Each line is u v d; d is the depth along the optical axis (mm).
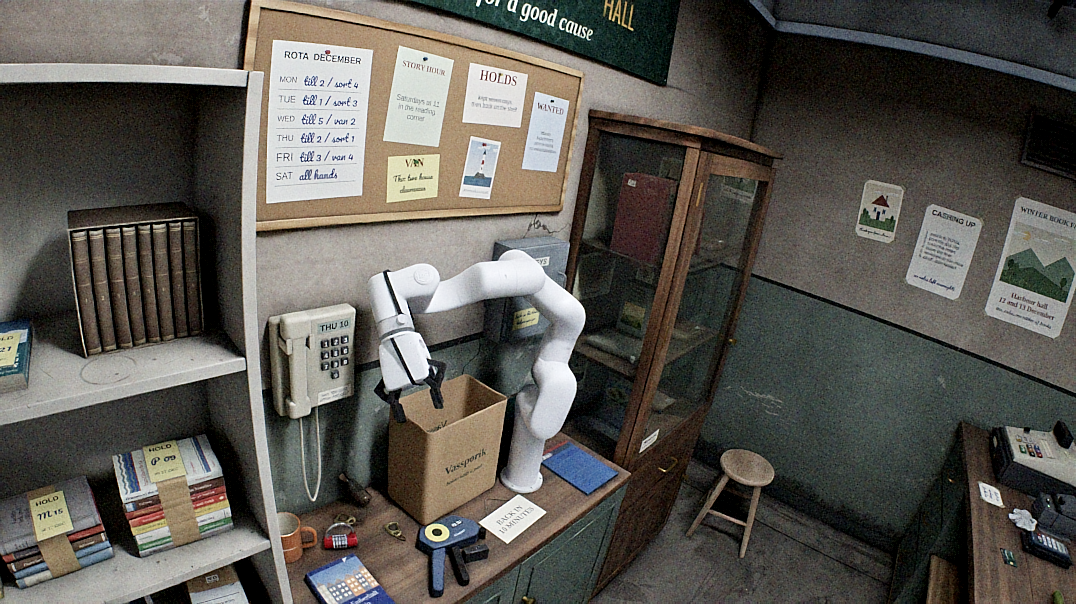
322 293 1040
